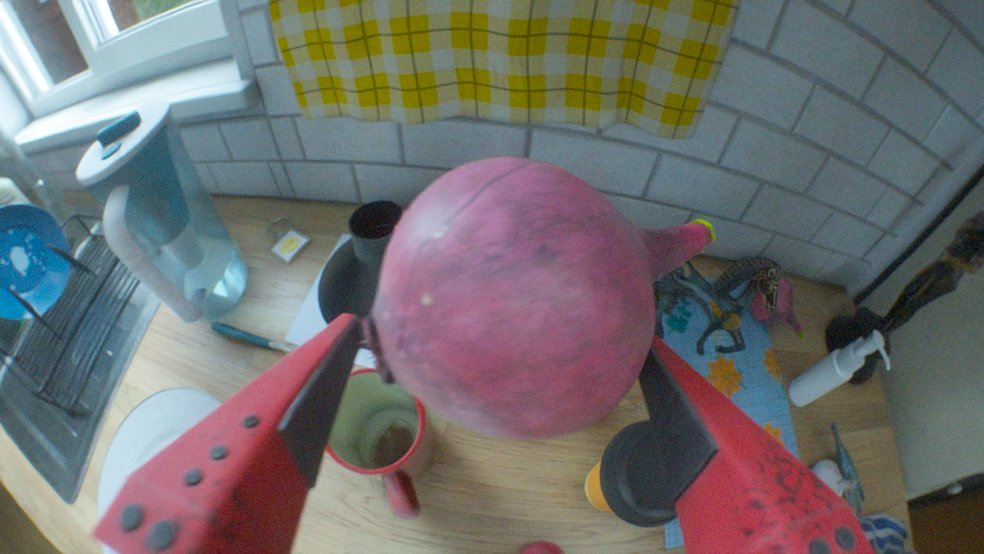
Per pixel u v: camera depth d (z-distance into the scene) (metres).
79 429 0.241
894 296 0.385
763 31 0.226
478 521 0.276
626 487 0.200
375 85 0.276
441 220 0.069
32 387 0.245
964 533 0.305
